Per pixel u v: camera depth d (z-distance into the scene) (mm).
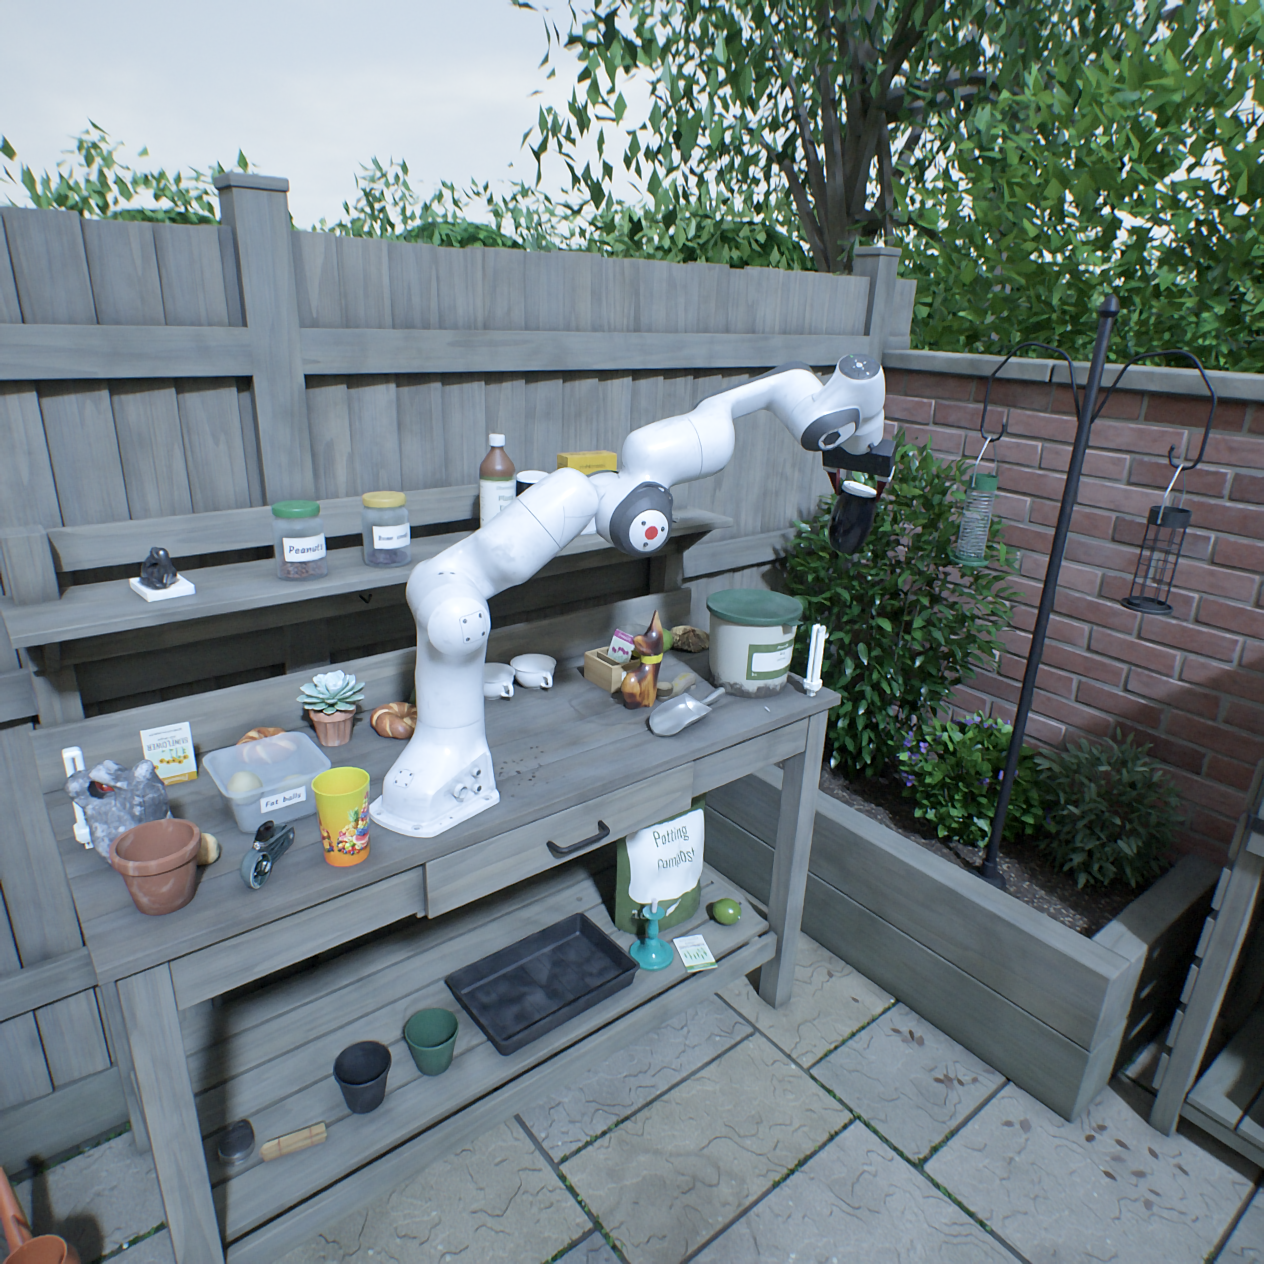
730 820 2614
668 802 1648
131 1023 1123
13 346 1305
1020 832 2215
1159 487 2095
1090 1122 1901
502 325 1824
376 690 1750
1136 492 2137
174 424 1491
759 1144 1823
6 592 1420
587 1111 1883
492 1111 1647
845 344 2475
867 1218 1682
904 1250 1627
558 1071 1736
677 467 1388
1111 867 2037
